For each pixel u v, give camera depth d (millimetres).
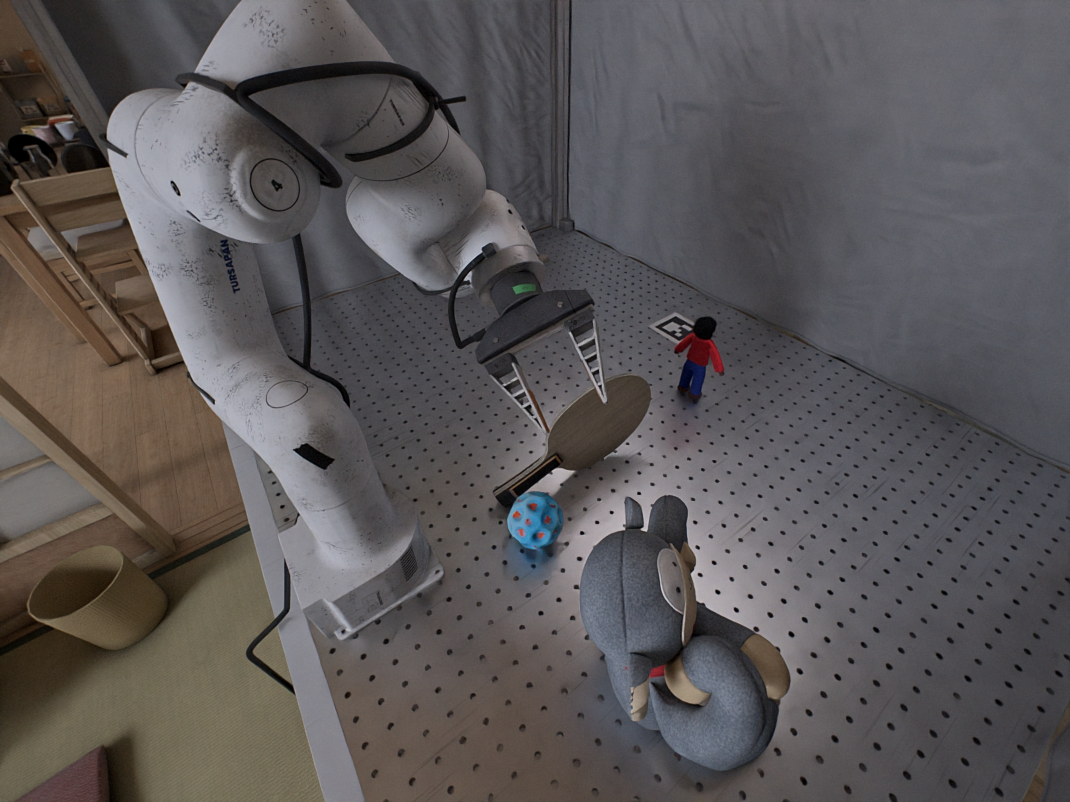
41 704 1143
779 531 576
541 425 436
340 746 428
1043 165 536
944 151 602
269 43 247
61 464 1126
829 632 486
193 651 1225
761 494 618
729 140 828
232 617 1289
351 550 464
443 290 474
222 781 1021
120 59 684
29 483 1134
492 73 1006
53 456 1107
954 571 531
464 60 954
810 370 807
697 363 716
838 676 458
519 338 446
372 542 472
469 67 968
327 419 369
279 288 988
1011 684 446
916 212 653
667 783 399
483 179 398
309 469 374
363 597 477
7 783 1029
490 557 562
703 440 693
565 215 1290
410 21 866
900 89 615
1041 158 535
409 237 394
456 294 491
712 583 529
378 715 443
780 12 683
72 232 2264
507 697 451
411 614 513
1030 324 606
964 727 422
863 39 619
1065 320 577
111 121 296
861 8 610
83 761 1017
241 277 395
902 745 414
